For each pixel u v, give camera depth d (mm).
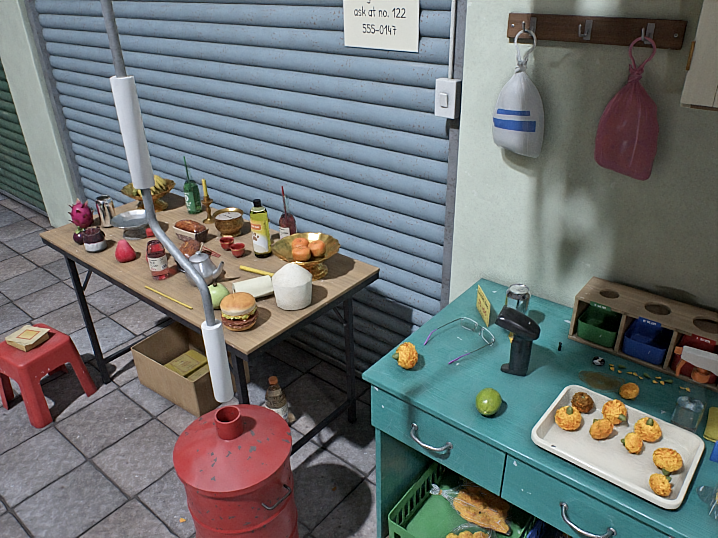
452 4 1574
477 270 1846
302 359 2722
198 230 2124
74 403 2481
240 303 1610
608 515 1119
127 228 2149
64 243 2193
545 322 1609
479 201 1739
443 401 1334
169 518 1953
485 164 1676
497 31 1497
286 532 1636
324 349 2685
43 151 3748
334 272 1937
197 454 1497
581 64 1395
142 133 715
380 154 2011
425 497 1877
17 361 2264
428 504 1858
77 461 2188
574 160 1501
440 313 1663
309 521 1933
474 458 1306
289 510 1628
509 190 1659
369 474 2111
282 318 1696
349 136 2069
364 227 2203
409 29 1736
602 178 1472
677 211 1385
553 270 1668
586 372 1412
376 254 2214
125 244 2023
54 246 2227
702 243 1376
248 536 1534
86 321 2420
